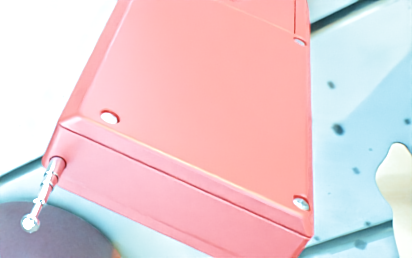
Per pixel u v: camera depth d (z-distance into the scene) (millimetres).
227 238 166
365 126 273
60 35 292
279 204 158
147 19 206
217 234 166
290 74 206
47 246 307
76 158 168
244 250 166
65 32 290
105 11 281
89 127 162
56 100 308
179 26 208
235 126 177
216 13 222
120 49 189
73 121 163
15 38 299
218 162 163
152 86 180
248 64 203
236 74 197
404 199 281
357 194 288
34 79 306
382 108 267
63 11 286
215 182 160
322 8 255
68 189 173
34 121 317
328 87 269
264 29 223
